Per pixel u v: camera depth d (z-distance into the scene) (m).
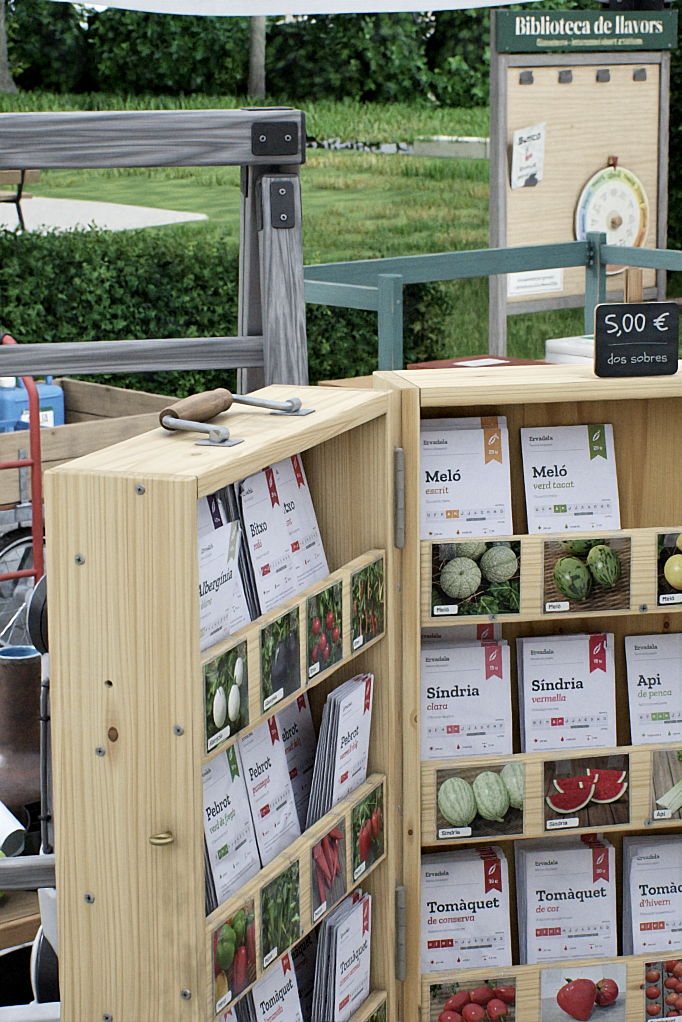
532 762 1.797
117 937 1.453
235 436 1.528
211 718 1.439
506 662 1.824
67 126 2.268
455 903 1.845
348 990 1.741
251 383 2.421
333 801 1.692
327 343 10.900
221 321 10.440
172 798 1.424
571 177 8.635
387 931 1.779
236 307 10.448
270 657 1.524
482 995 1.821
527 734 1.831
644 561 1.786
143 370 2.353
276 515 1.635
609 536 1.777
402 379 1.766
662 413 1.834
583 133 8.644
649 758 1.816
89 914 1.457
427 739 1.814
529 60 8.407
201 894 1.438
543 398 1.745
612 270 8.817
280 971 1.685
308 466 1.734
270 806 1.645
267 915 1.544
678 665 1.864
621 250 4.395
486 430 1.788
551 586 1.773
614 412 1.826
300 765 1.730
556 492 1.809
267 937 1.546
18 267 9.783
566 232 8.657
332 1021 1.725
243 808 1.594
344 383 3.957
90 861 1.450
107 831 1.443
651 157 8.892
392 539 1.733
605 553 1.777
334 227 17.323
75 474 1.407
